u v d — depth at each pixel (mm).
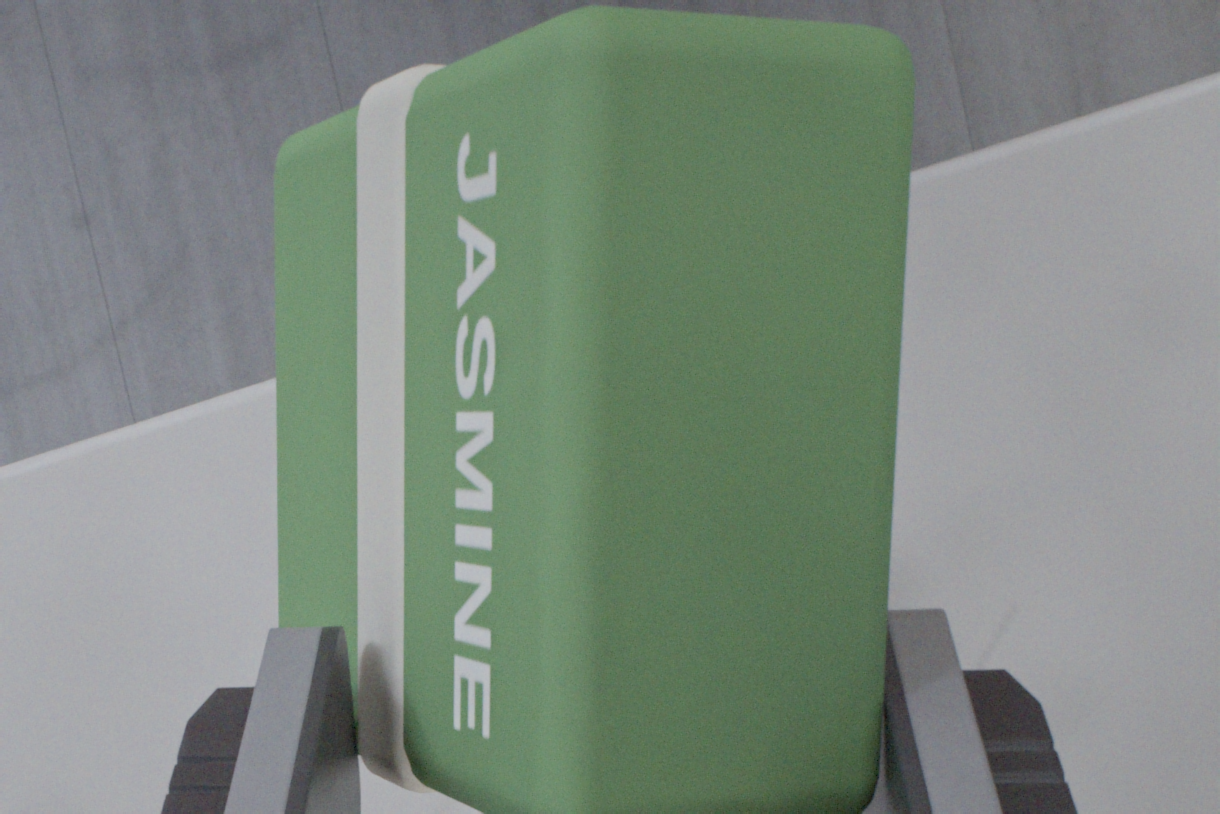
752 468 138
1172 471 313
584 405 133
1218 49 1033
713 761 141
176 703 355
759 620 140
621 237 131
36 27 1172
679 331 134
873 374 140
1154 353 312
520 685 141
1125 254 311
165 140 1163
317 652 162
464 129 143
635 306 132
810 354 138
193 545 351
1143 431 314
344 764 167
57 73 1173
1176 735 318
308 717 154
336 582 178
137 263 1176
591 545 135
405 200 155
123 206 1174
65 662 359
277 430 191
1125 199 310
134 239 1175
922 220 317
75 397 1195
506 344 139
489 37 1115
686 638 138
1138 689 319
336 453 175
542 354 134
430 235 151
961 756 140
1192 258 309
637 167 130
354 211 166
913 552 324
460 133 144
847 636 143
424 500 156
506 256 138
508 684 143
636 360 133
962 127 1065
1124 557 317
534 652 138
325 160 173
